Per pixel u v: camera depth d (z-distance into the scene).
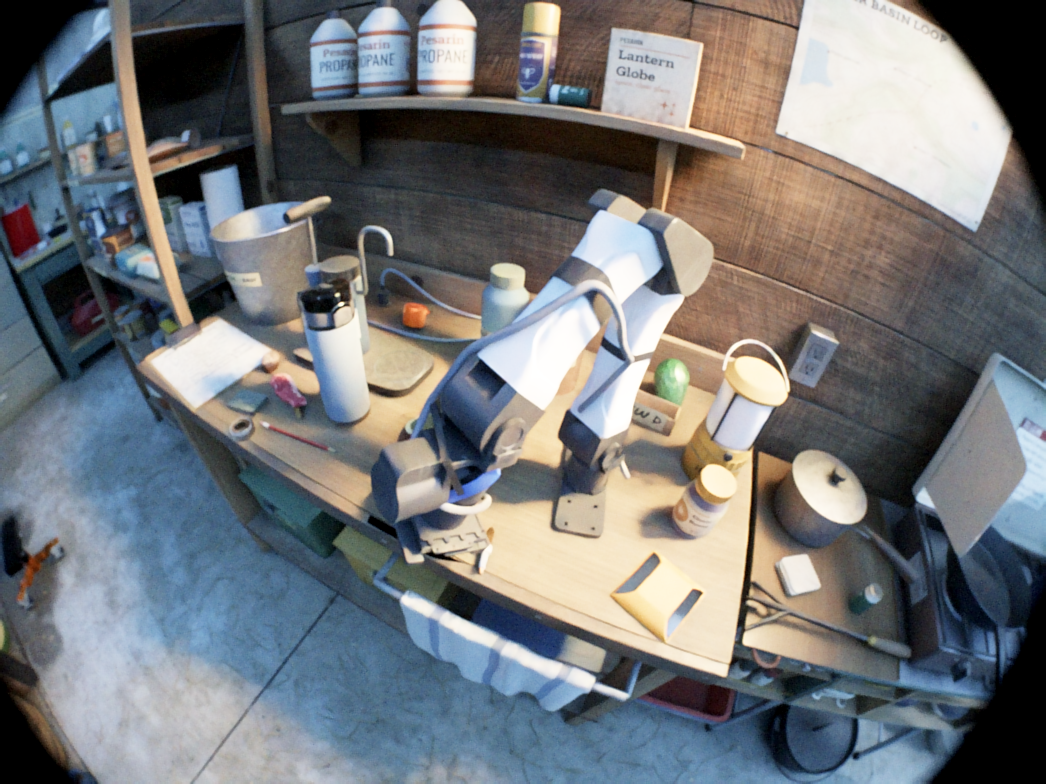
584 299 0.349
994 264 0.411
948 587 0.482
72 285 2.104
